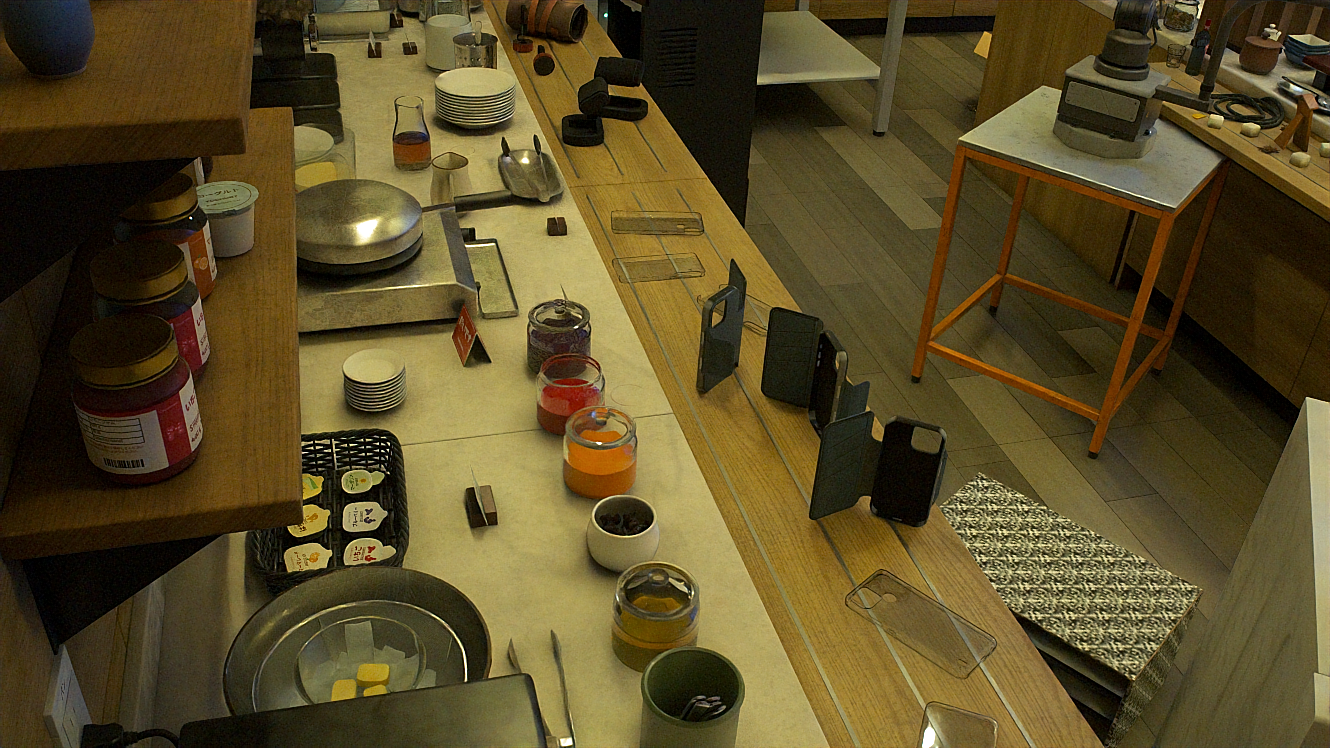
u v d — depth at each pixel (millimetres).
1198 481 2901
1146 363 3103
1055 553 2261
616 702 1162
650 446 1513
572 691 1171
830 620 1341
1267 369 3109
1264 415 3162
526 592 1283
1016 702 1252
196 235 978
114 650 1058
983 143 2799
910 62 5459
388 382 1506
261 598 1251
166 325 794
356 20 2776
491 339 1704
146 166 699
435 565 1309
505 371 1638
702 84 3283
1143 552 2668
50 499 788
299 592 1126
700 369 1680
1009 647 1319
